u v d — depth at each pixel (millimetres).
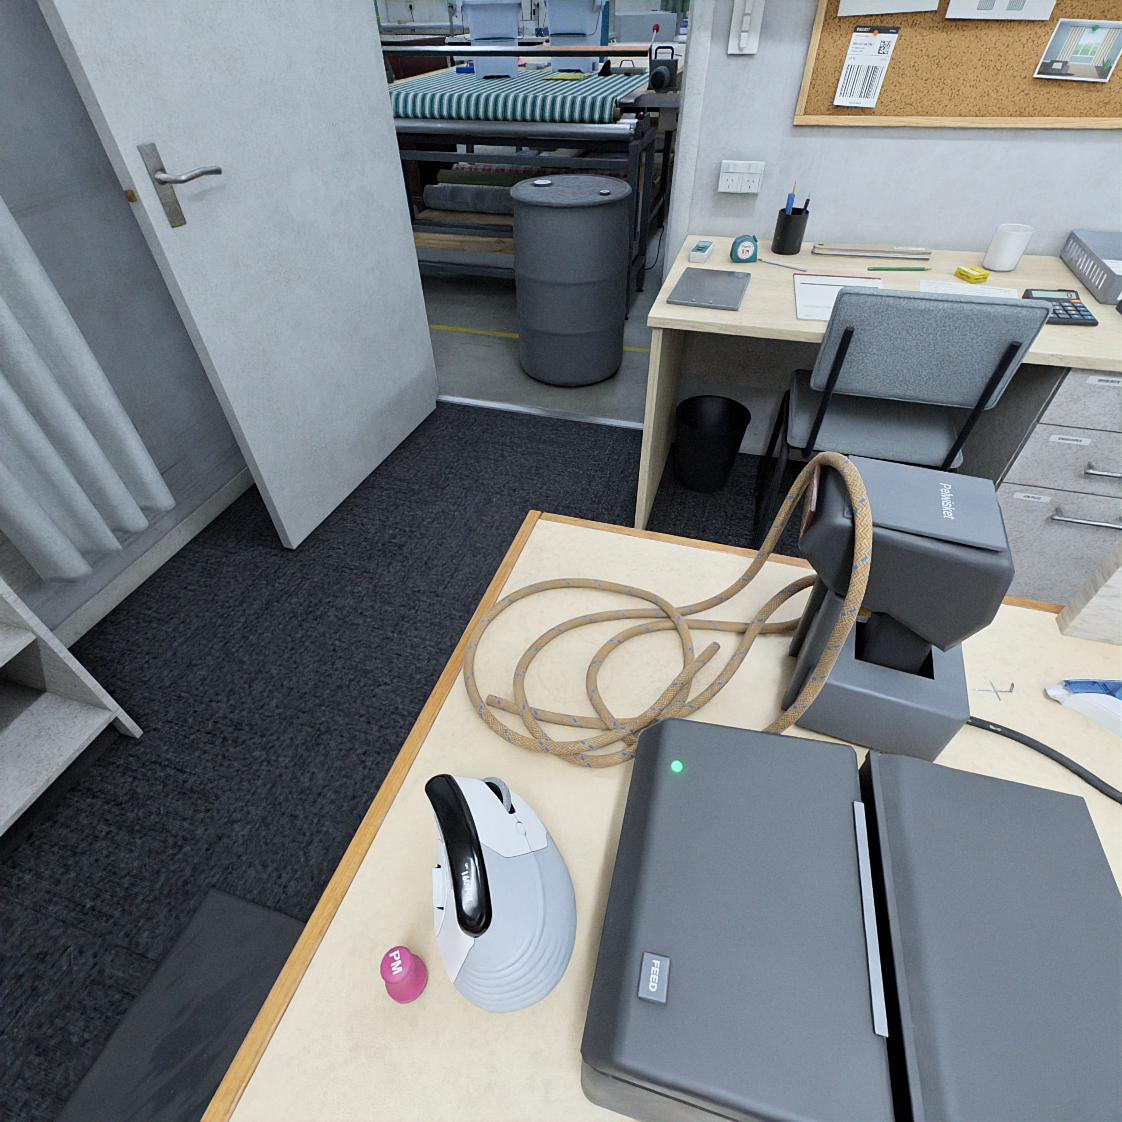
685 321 1404
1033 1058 196
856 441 1499
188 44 1291
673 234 1872
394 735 1461
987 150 1547
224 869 1247
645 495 1807
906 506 322
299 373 1794
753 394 2144
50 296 1292
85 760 1404
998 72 1445
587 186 2375
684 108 1661
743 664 470
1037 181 1559
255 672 1605
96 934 1168
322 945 338
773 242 1716
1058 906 228
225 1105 291
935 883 231
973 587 314
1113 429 1317
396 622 1722
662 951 227
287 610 1764
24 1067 1029
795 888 237
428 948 335
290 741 1455
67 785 1374
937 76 1479
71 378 1405
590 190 2328
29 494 1328
